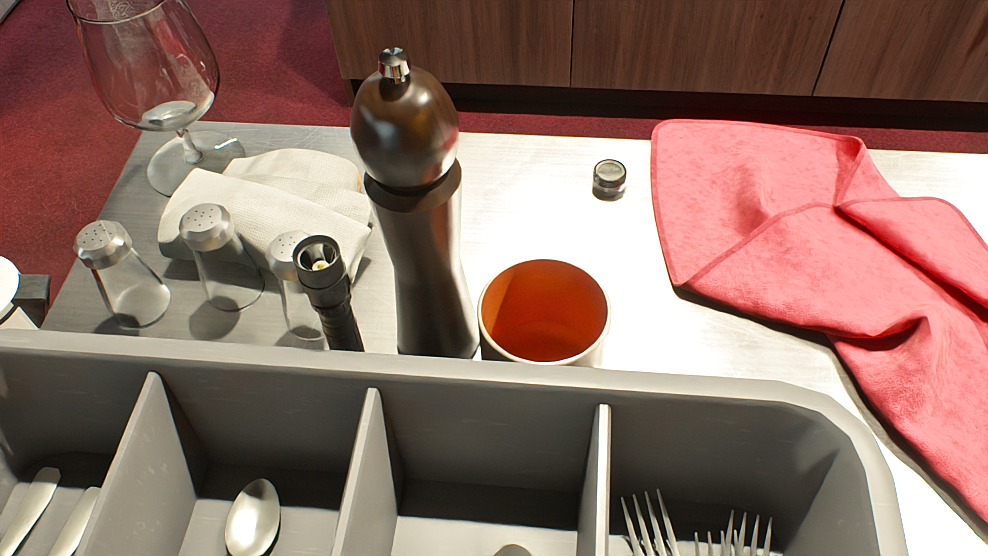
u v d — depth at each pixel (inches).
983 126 77.14
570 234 24.83
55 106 84.09
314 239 17.57
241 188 23.86
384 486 18.33
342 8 72.24
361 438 17.05
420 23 72.65
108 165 78.56
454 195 17.46
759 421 17.20
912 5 66.42
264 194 23.69
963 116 77.84
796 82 73.50
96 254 21.01
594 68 74.55
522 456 19.10
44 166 78.82
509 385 17.34
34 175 78.13
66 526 19.63
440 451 19.32
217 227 21.36
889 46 69.62
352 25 73.56
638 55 72.95
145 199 26.40
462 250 24.62
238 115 82.16
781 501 18.42
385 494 18.43
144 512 17.75
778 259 23.31
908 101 77.13
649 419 17.56
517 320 22.23
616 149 26.94
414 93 15.55
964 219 24.44
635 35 71.34
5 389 19.19
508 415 18.01
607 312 19.47
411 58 75.78
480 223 25.23
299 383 18.00
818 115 78.90
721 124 27.31
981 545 18.78
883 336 21.93
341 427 19.05
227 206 23.31
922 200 24.95
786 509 18.40
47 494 20.17
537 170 26.50
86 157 79.34
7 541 19.30
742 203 24.61
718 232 24.52
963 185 25.40
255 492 19.84
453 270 19.61
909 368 20.44
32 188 77.09
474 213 25.49
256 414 19.05
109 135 81.12
